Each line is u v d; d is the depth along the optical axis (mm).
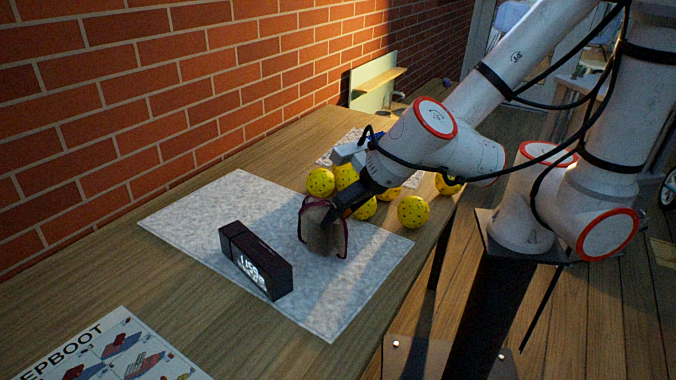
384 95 2221
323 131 1428
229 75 1171
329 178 1012
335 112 1595
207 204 997
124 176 960
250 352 646
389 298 760
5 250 766
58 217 844
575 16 596
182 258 830
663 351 1524
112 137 901
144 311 707
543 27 604
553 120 1835
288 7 1313
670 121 1595
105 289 746
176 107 1036
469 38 3838
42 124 760
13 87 697
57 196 828
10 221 760
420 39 2599
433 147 553
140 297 734
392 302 751
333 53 1665
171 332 671
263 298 741
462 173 601
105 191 926
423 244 904
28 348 629
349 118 1546
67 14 739
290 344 663
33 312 691
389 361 1424
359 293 762
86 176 873
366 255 857
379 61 2016
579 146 651
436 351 1468
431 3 2577
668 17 480
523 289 920
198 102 1097
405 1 2181
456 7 3141
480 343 1033
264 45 1267
